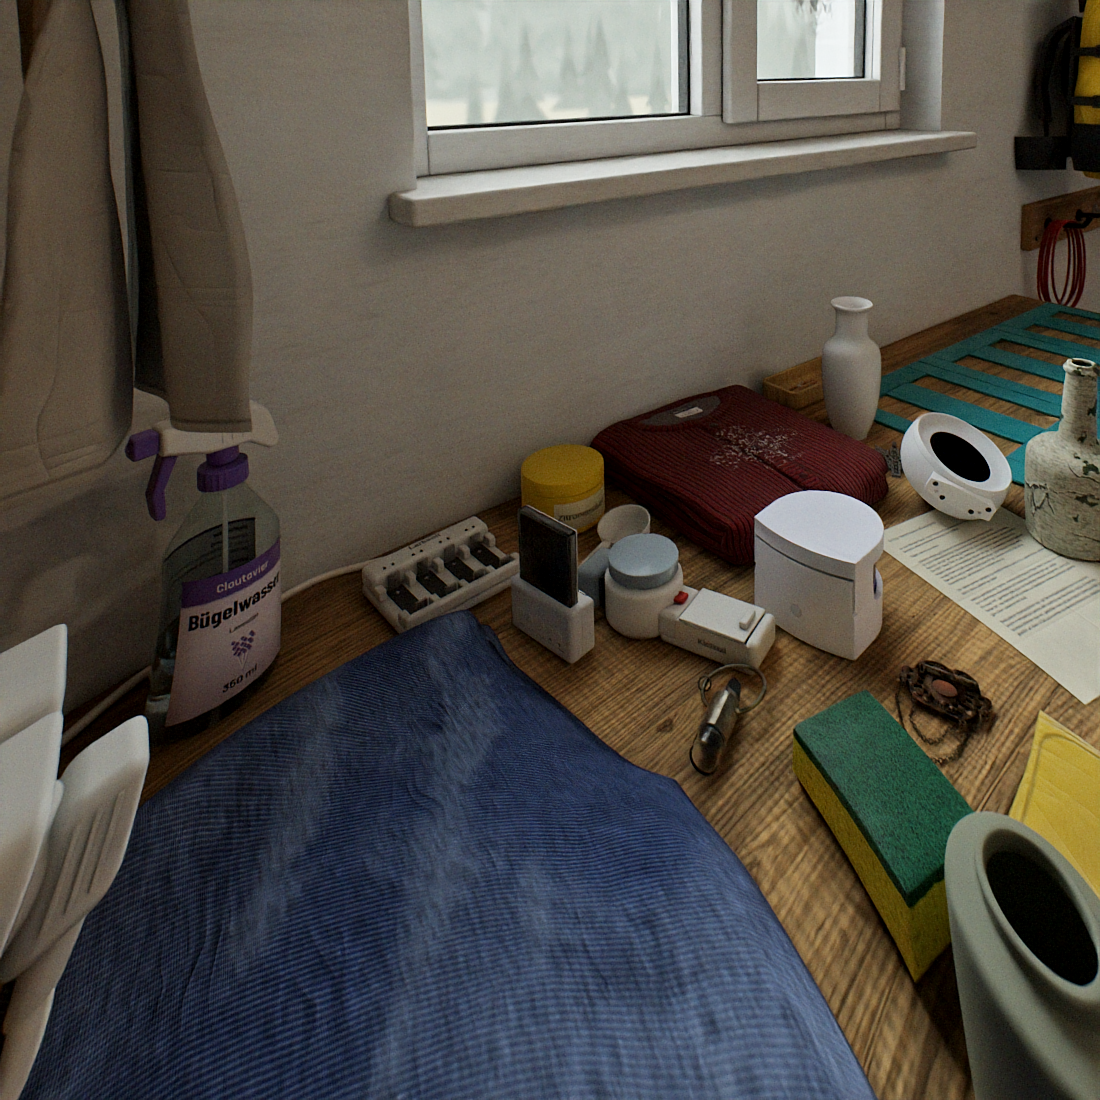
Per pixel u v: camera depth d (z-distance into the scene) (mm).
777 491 829
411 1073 442
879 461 897
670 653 667
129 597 682
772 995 444
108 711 660
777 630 693
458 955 466
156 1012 486
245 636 626
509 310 894
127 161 495
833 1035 443
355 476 792
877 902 490
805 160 1131
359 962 473
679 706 613
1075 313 1553
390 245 799
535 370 923
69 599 661
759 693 625
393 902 489
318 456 767
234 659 624
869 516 714
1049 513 795
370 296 789
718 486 831
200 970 490
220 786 544
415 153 896
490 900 482
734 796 545
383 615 708
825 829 528
